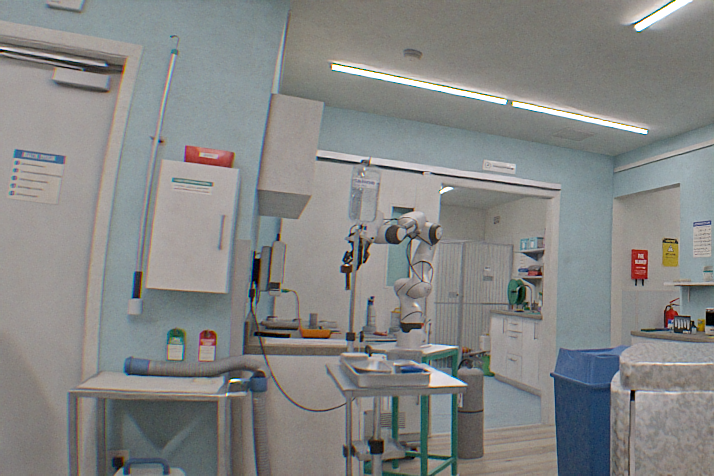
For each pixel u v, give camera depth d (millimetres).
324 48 2918
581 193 5239
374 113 4121
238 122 2028
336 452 2138
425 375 1425
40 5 1535
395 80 3372
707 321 3763
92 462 1465
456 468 2946
